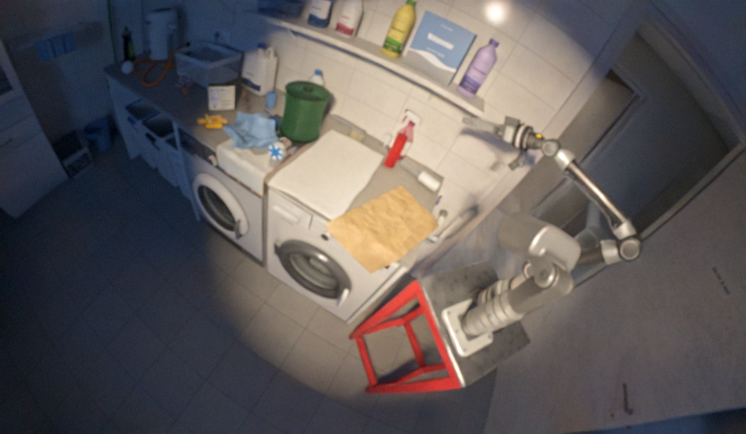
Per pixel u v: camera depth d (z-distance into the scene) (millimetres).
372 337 1511
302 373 1237
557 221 2647
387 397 1275
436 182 1152
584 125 2333
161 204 1567
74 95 1195
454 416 1271
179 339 1097
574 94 771
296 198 905
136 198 1504
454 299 801
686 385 353
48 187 1115
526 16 688
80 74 1155
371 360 1408
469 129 1087
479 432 1214
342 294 1176
